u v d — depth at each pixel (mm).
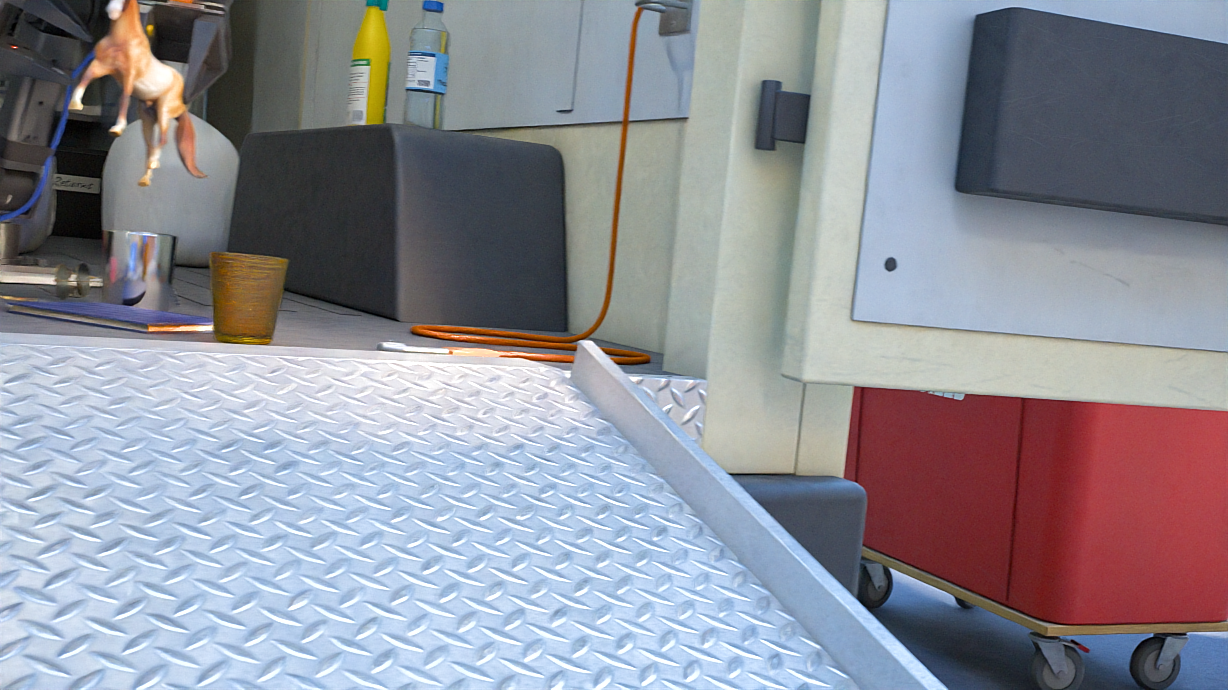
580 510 1080
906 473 2669
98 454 972
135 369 1109
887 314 1405
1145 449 2321
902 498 2680
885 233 1395
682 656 923
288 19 3537
